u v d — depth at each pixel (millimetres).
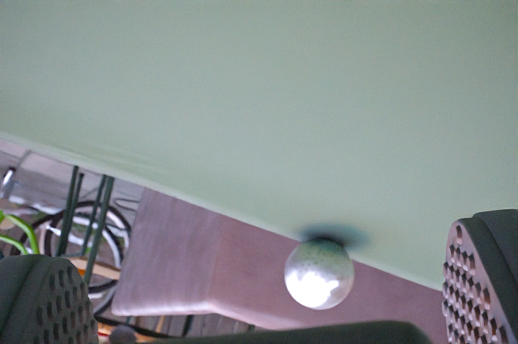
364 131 320
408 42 241
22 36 308
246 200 449
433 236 448
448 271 131
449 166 335
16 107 393
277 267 1308
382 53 252
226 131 360
